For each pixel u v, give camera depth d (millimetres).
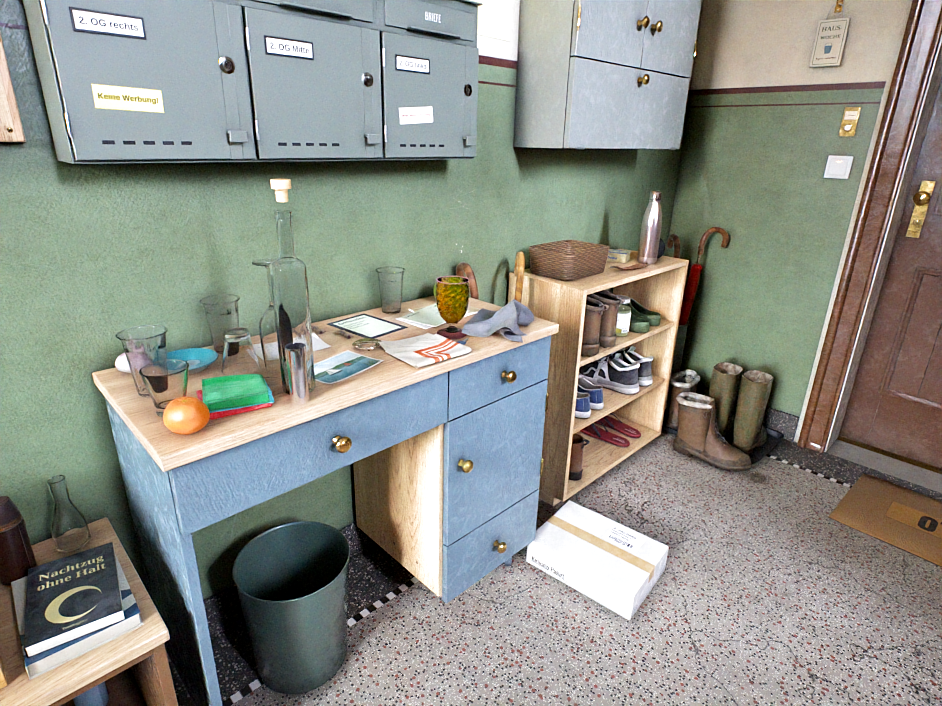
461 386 1229
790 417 2405
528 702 1275
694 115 2421
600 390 1983
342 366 1120
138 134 918
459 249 1685
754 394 2183
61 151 916
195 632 960
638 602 1520
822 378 2269
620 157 2166
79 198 992
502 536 1513
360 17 1140
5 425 1003
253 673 1328
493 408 1333
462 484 1326
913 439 2278
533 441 1497
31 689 797
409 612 1508
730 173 2368
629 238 2375
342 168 1340
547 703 1273
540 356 1414
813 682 1338
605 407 2023
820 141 2111
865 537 1840
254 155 1058
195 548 1330
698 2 1875
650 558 1598
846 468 2232
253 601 1171
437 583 1399
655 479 2129
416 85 1271
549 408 1867
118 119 893
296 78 1075
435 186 1556
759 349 2444
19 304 972
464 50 1340
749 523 1895
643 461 2248
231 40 978
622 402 2067
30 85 907
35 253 969
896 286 2206
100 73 862
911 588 1631
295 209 1283
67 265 1006
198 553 1339
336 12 1087
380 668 1348
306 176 1281
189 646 1034
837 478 2163
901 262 2177
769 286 2357
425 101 1299
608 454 2183
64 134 871
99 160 900
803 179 2179
